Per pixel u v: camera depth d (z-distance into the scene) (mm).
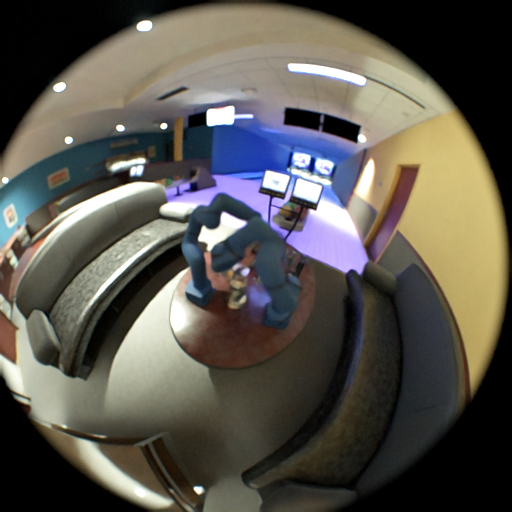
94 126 1694
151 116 2935
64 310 534
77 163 2885
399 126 887
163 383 754
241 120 4633
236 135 6886
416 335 511
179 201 3434
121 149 4678
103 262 986
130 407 519
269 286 459
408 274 864
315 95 1442
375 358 609
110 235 1118
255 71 1029
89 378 526
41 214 1791
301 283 965
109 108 1216
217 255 595
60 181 2475
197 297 718
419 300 629
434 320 393
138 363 812
